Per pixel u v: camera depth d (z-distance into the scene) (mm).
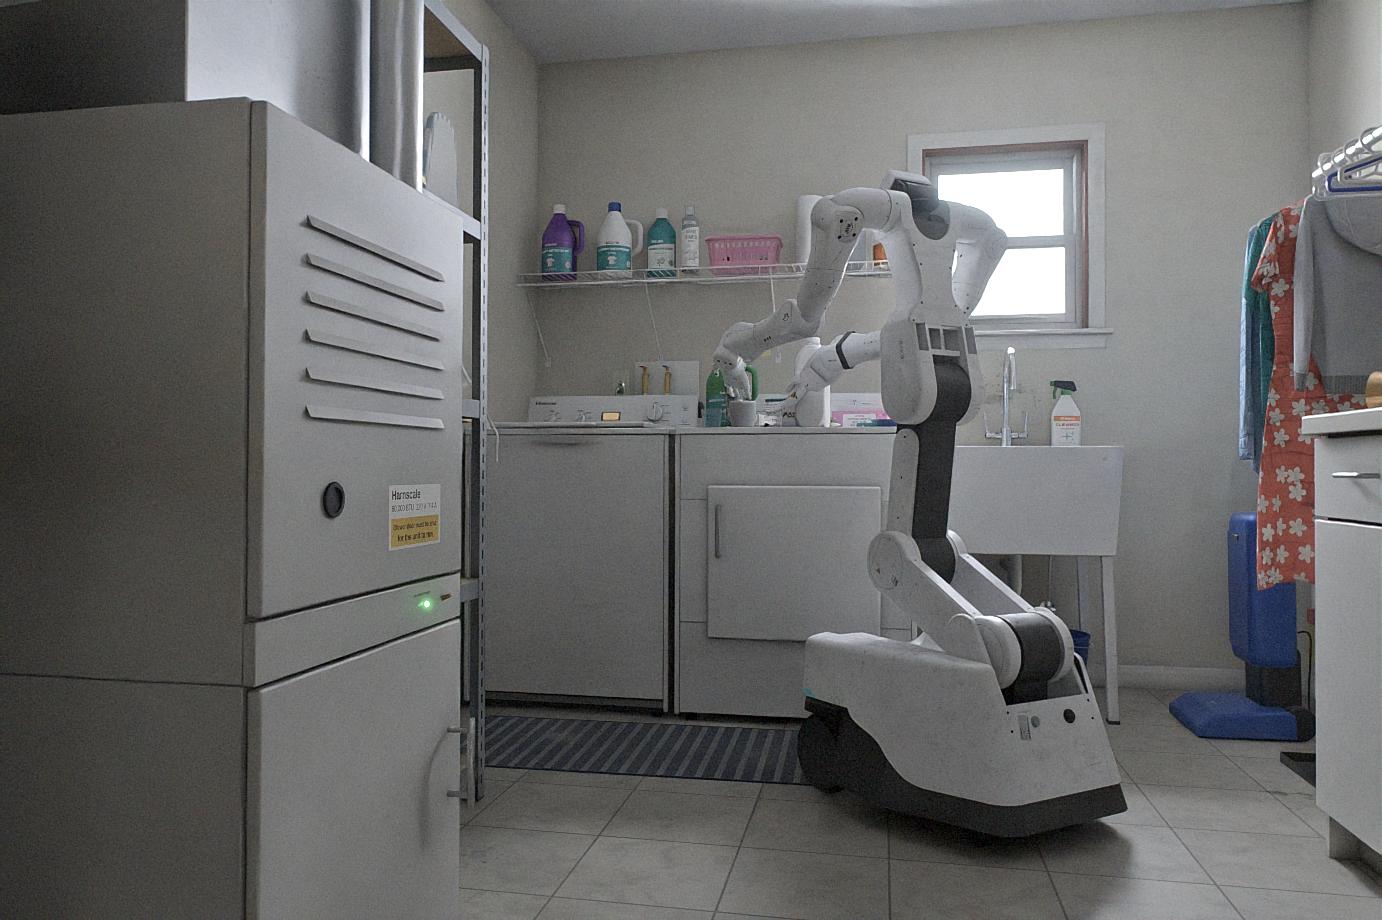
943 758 2046
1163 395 3532
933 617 2246
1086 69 3598
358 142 1499
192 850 1080
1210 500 3497
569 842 2066
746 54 3846
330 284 1206
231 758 1072
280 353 1106
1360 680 1829
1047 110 3623
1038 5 3493
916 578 2298
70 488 1117
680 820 2197
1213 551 3493
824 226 2332
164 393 1094
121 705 1100
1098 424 3574
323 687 1191
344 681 1238
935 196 2457
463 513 3299
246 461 1078
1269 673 2912
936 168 3798
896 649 2225
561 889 1837
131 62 1143
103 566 1107
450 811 1543
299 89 1347
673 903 1779
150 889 1090
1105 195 3579
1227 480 3487
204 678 1080
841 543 2935
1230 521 3059
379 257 1323
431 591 1486
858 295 3749
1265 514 2487
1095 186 3577
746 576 2989
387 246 1345
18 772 1125
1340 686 1909
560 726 2973
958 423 2408
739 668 3016
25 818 1123
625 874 1905
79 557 1113
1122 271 3565
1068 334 3587
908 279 2401
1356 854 1988
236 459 1076
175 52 1132
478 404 2317
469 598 2268
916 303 2355
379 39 1477
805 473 2984
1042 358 3615
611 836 2101
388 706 1348
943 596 2218
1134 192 3560
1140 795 2375
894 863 1962
